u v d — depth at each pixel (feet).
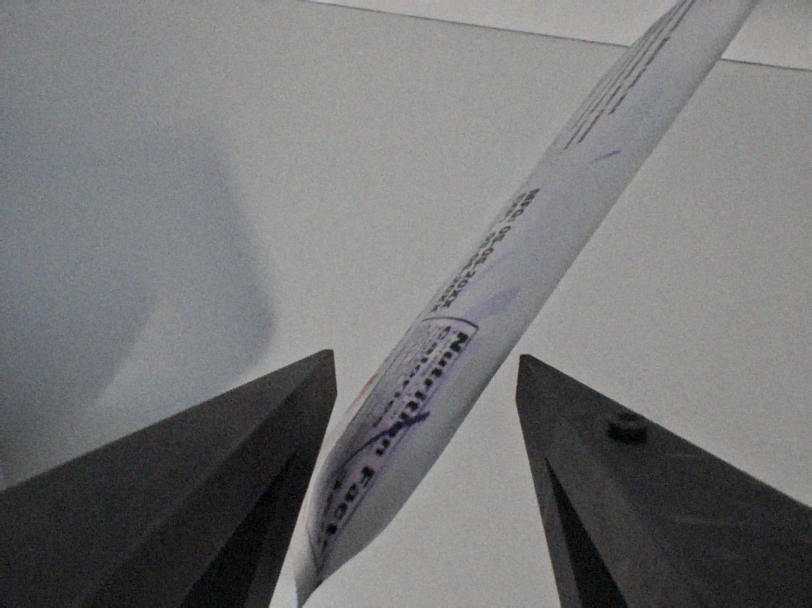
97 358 0.937
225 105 1.079
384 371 0.338
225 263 0.978
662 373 0.881
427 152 1.025
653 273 0.932
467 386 0.281
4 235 1.017
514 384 0.888
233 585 0.224
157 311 0.957
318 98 1.073
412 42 1.102
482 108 1.047
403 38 1.106
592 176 0.314
